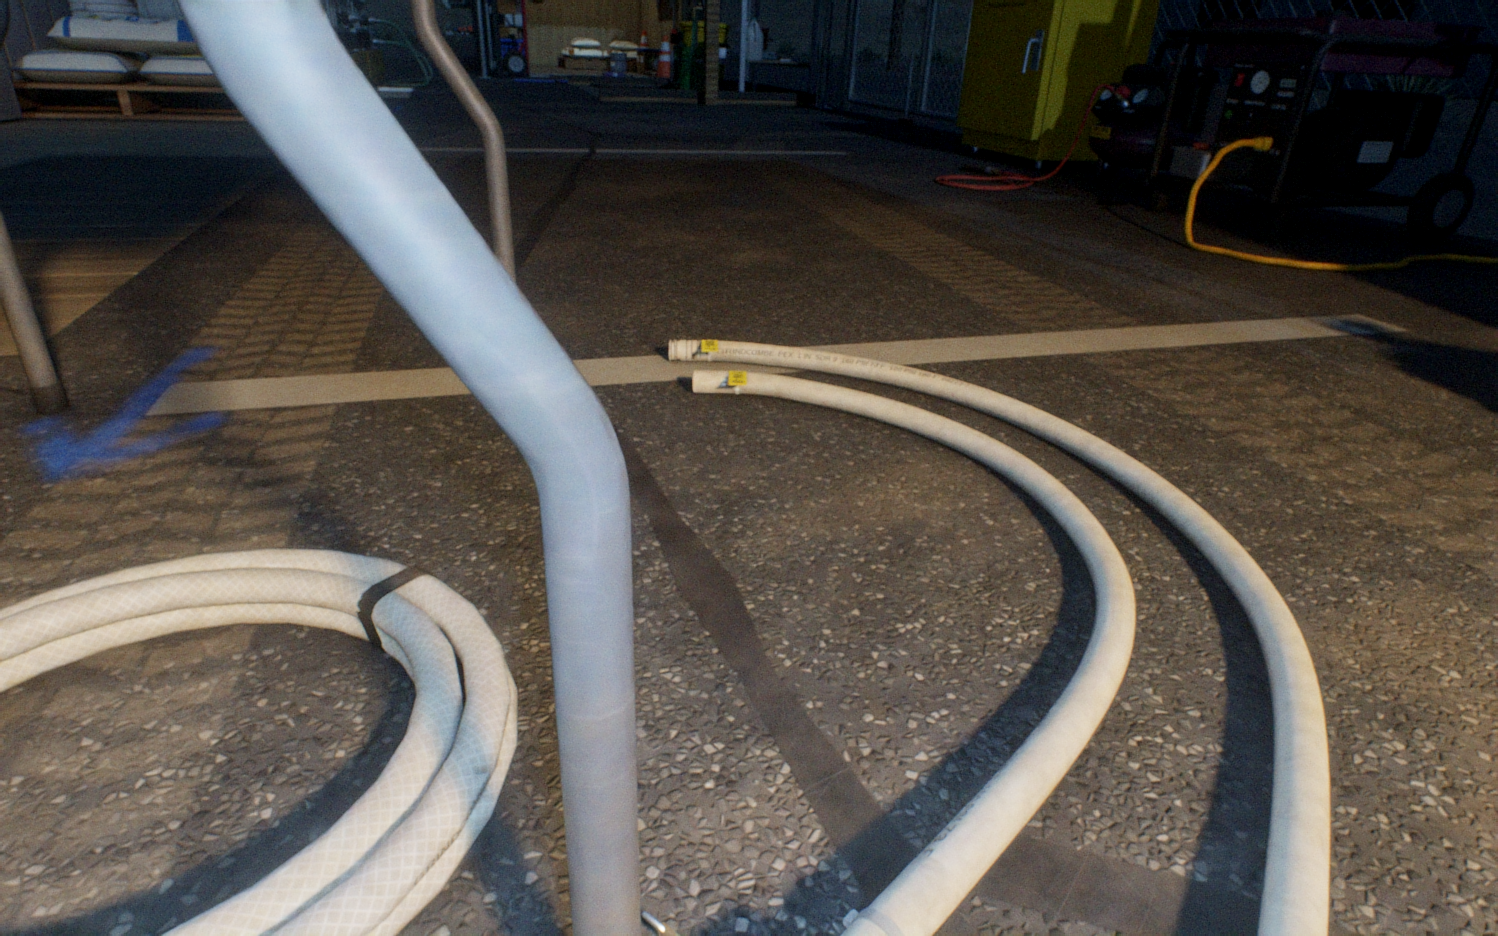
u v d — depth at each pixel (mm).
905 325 1384
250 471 842
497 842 467
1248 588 683
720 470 886
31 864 443
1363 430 1057
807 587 700
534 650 614
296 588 597
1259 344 1369
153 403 981
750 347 1170
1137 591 714
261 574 601
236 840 461
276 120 167
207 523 751
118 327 1216
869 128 4881
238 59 161
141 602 576
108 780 494
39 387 932
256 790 492
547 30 12343
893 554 751
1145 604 698
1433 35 2086
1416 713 592
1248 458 967
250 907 375
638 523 782
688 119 4933
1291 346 1366
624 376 1121
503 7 12062
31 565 683
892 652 629
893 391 1112
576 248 1792
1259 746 557
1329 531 821
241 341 1184
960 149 4007
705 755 530
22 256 1549
